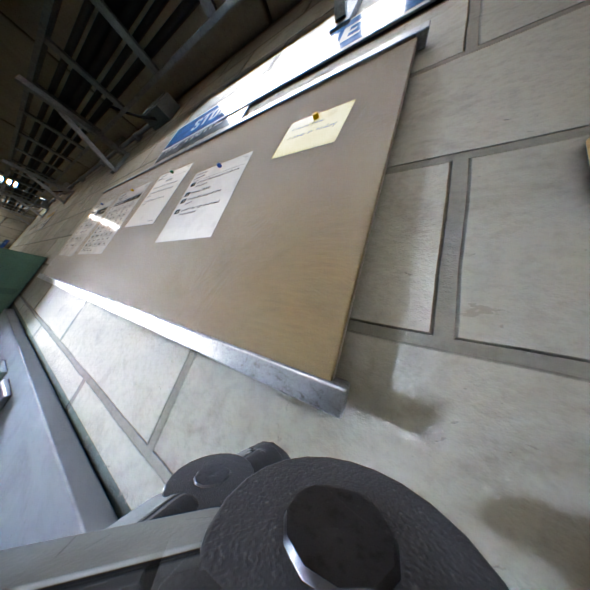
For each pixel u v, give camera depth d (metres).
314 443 0.101
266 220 0.176
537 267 0.089
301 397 0.096
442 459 0.079
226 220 0.209
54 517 0.139
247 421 0.122
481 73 0.151
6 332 0.460
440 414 0.084
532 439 0.071
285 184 0.186
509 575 0.062
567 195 0.095
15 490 0.175
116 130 1.192
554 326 0.080
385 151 0.143
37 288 0.600
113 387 0.203
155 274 0.233
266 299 0.137
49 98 0.680
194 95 0.752
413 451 0.083
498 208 0.107
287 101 0.267
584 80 0.114
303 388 0.097
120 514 0.136
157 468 0.138
